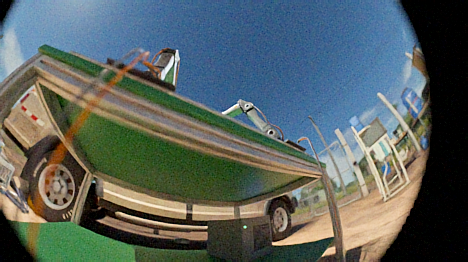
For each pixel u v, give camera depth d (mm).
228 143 278
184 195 869
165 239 1781
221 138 294
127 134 332
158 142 350
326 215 1912
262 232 519
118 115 216
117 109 197
